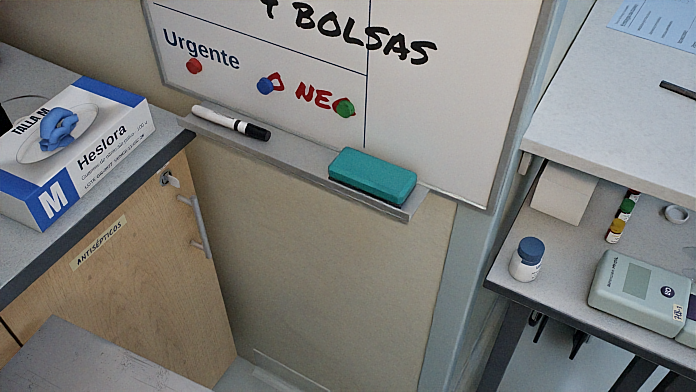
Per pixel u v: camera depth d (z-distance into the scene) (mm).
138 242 1003
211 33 835
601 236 943
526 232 947
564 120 746
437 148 760
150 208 997
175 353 1258
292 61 790
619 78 806
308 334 1350
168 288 1139
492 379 1145
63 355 783
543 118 748
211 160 1078
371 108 773
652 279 834
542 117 750
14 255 785
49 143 836
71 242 830
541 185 942
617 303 817
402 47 685
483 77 656
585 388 1617
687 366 796
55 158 816
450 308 992
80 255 889
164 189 1011
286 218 1077
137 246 1005
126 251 984
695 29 888
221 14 800
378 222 947
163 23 873
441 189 804
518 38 605
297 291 1241
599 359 1675
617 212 957
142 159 909
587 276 891
